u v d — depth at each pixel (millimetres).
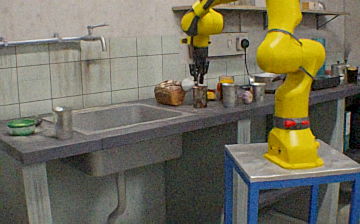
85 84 1972
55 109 1439
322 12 2716
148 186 2281
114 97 2077
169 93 1946
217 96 2210
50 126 1610
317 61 1406
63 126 1401
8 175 1432
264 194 2184
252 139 2752
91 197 2073
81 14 1928
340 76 2432
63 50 1883
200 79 2015
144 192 2270
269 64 1349
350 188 3151
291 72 1406
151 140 1664
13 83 1758
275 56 1336
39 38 1818
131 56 2108
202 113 1785
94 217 2095
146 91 2188
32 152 1277
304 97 1401
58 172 1949
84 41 1942
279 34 1363
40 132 1515
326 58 3168
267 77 2240
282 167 1349
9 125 1454
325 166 1345
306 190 2629
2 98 1735
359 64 3259
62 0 1860
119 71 2077
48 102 1869
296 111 1399
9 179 1430
